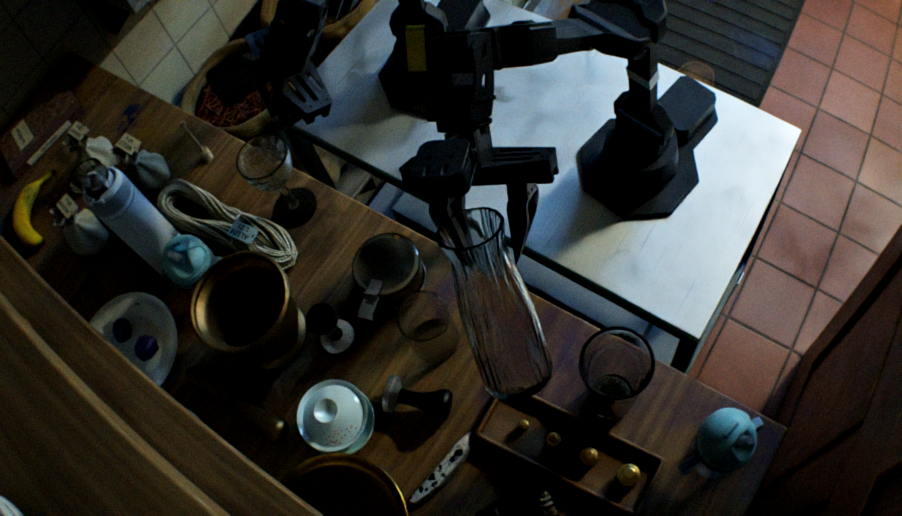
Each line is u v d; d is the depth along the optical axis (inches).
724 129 49.87
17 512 10.18
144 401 24.74
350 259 43.72
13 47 52.69
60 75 56.97
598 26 32.09
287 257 43.50
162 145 50.51
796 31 87.79
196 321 37.74
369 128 54.71
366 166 54.19
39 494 12.00
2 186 52.39
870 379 35.62
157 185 47.43
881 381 32.22
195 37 72.26
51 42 56.38
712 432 31.29
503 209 49.81
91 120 53.34
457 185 23.60
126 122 52.36
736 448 30.93
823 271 73.05
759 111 50.10
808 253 74.26
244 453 39.35
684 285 45.32
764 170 47.94
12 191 51.84
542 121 52.51
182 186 47.22
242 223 44.73
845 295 71.40
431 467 37.49
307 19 31.34
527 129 52.40
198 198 46.71
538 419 37.42
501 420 37.71
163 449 23.81
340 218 45.11
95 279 46.33
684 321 44.29
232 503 22.62
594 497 34.74
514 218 27.21
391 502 31.95
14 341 13.64
